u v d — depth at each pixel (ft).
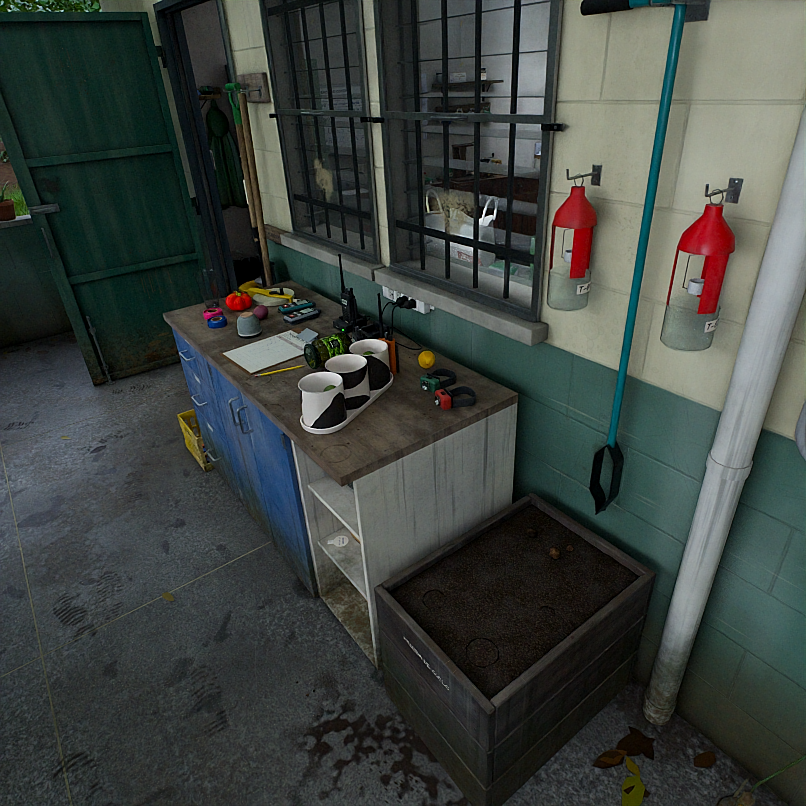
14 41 9.401
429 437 4.819
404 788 5.022
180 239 12.044
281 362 6.187
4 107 9.588
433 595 4.817
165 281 12.212
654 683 5.191
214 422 7.721
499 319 5.284
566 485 5.646
